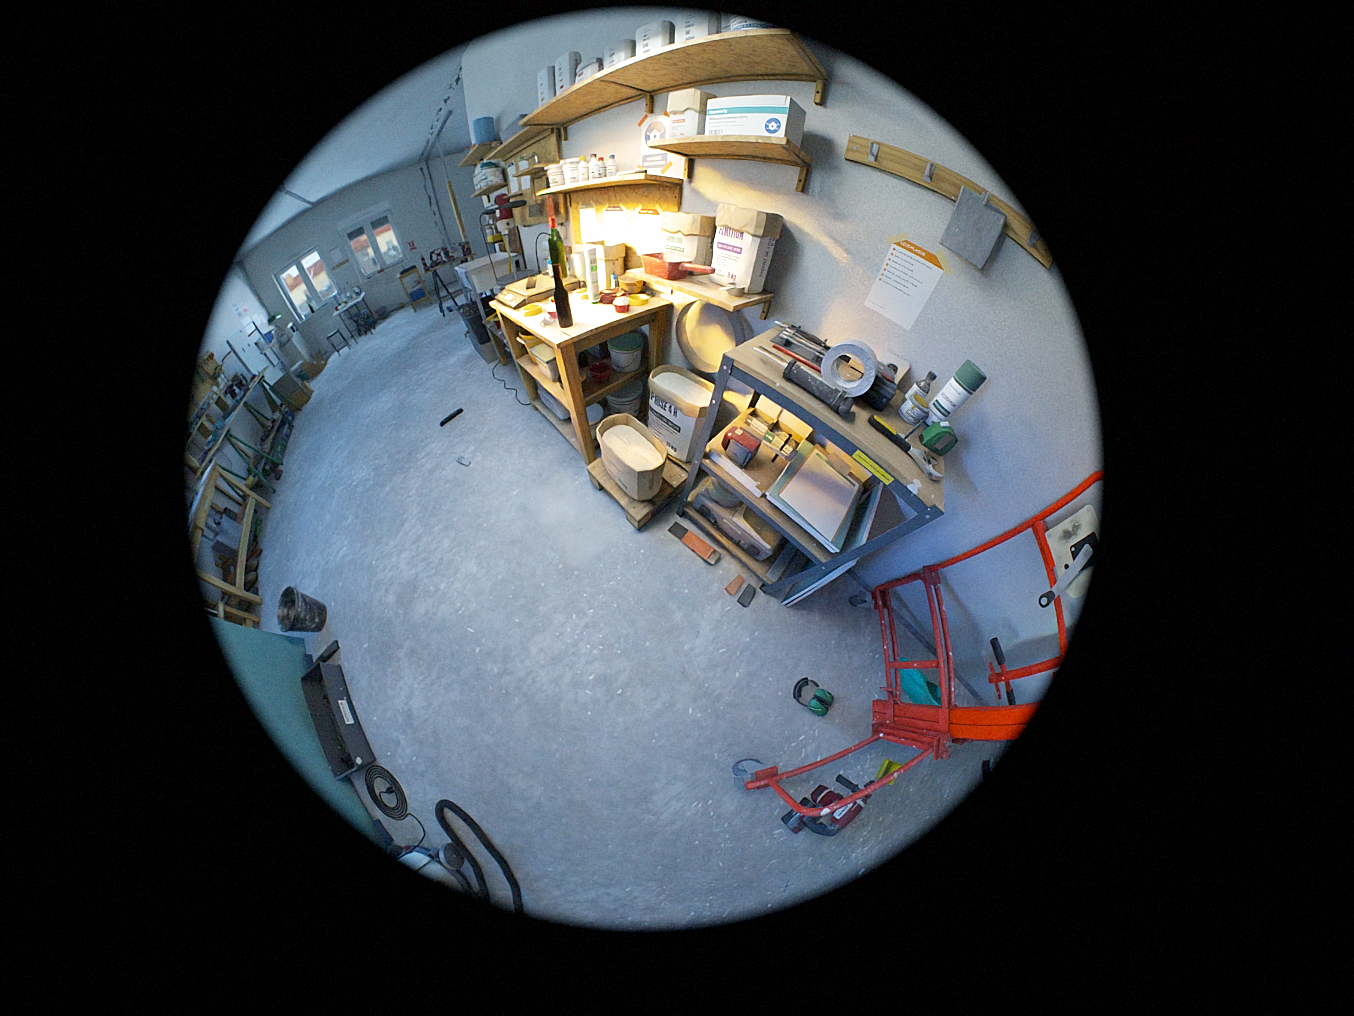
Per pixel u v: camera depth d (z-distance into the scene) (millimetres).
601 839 433
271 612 631
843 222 399
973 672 527
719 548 1190
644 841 433
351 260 2483
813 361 554
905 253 336
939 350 398
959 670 608
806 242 506
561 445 1539
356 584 932
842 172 308
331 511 1167
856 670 804
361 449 1509
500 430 1611
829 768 556
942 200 185
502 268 1612
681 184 610
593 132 598
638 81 300
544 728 714
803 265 557
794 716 729
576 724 737
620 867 343
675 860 367
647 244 873
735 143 331
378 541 1100
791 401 488
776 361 503
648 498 1155
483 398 1814
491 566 1098
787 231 520
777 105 210
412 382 2018
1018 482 311
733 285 613
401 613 901
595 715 764
